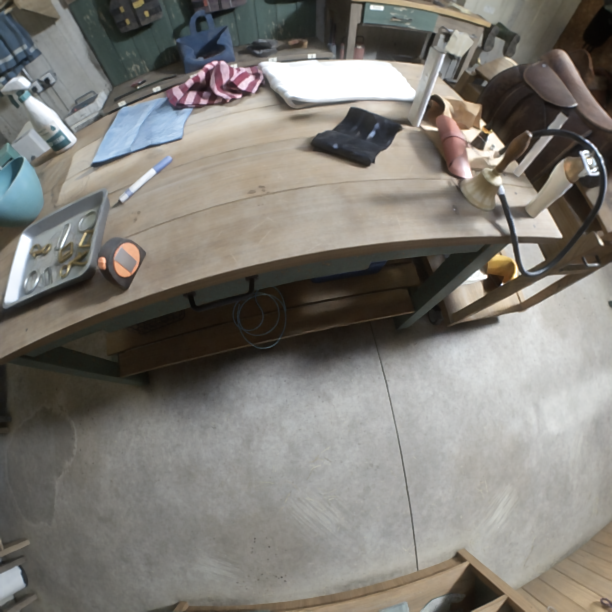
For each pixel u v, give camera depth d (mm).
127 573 1020
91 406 1155
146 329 948
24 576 971
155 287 357
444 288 706
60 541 1048
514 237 342
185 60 864
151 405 1142
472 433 1065
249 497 1069
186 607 966
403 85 412
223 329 933
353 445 1085
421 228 355
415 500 1036
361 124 384
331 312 926
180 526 1057
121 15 528
